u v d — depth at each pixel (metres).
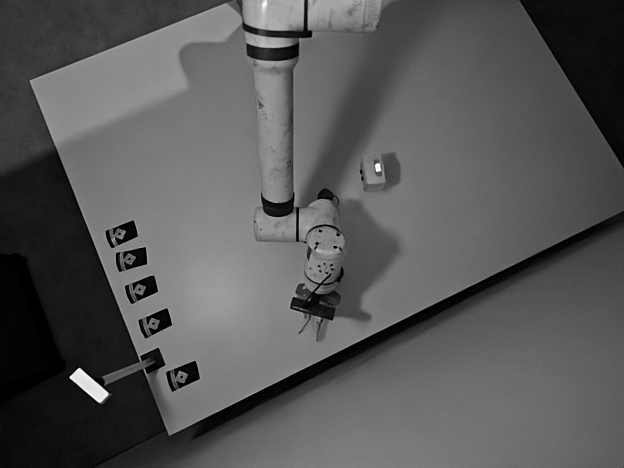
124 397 1.948
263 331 1.281
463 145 1.402
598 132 1.420
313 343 1.278
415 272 1.323
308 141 1.392
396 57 1.453
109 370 1.968
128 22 2.286
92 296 2.026
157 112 1.399
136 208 1.340
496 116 1.423
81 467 1.893
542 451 0.442
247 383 1.254
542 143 1.409
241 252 1.323
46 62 2.234
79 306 2.016
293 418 1.045
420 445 0.585
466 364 0.813
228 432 1.249
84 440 1.913
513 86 1.443
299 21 0.769
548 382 0.582
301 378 1.519
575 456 0.410
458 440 0.548
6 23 2.268
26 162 2.135
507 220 1.360
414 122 1.412
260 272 1.313
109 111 1.396
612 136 2.230
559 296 0.950
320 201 1.153
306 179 1.369
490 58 1.460
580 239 1.499
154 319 1.264
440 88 1.436
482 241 1.346
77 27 2.274
